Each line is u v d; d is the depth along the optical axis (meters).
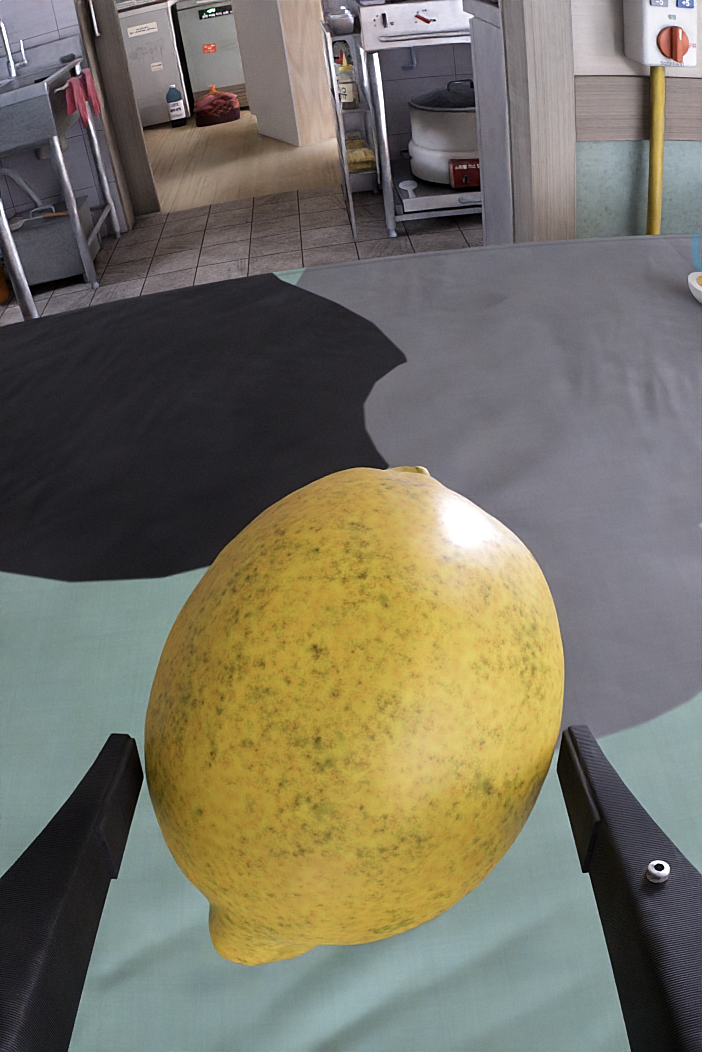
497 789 0.121
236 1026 0.295
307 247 2.900
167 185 3.801
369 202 3.201
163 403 0.661
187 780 0.122
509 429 0.577
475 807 0.119
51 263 2.872
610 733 0.383
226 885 0.122
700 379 0.600
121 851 0.126
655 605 0.440
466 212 2.834
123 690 0.442
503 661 0.124
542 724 0.128
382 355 0.673
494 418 0.589
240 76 4.790
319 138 4.040
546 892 0.327
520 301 0.721
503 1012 0.287
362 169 2.722
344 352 0.684
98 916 0.113
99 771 0.129
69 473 0.605
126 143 3.213
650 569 0.461
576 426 0.571
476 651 0.121
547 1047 0.272
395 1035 0.286
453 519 0.136
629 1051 0.263
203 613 0.134
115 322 0.793
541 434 0.568
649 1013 0.084
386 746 0.114
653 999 0.084
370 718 0.115
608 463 0.536
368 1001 0.299
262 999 0.304
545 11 0.901
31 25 2.646
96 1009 0.303
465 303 0.727
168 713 0.129
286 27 3.560
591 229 1.147
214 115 4.693
